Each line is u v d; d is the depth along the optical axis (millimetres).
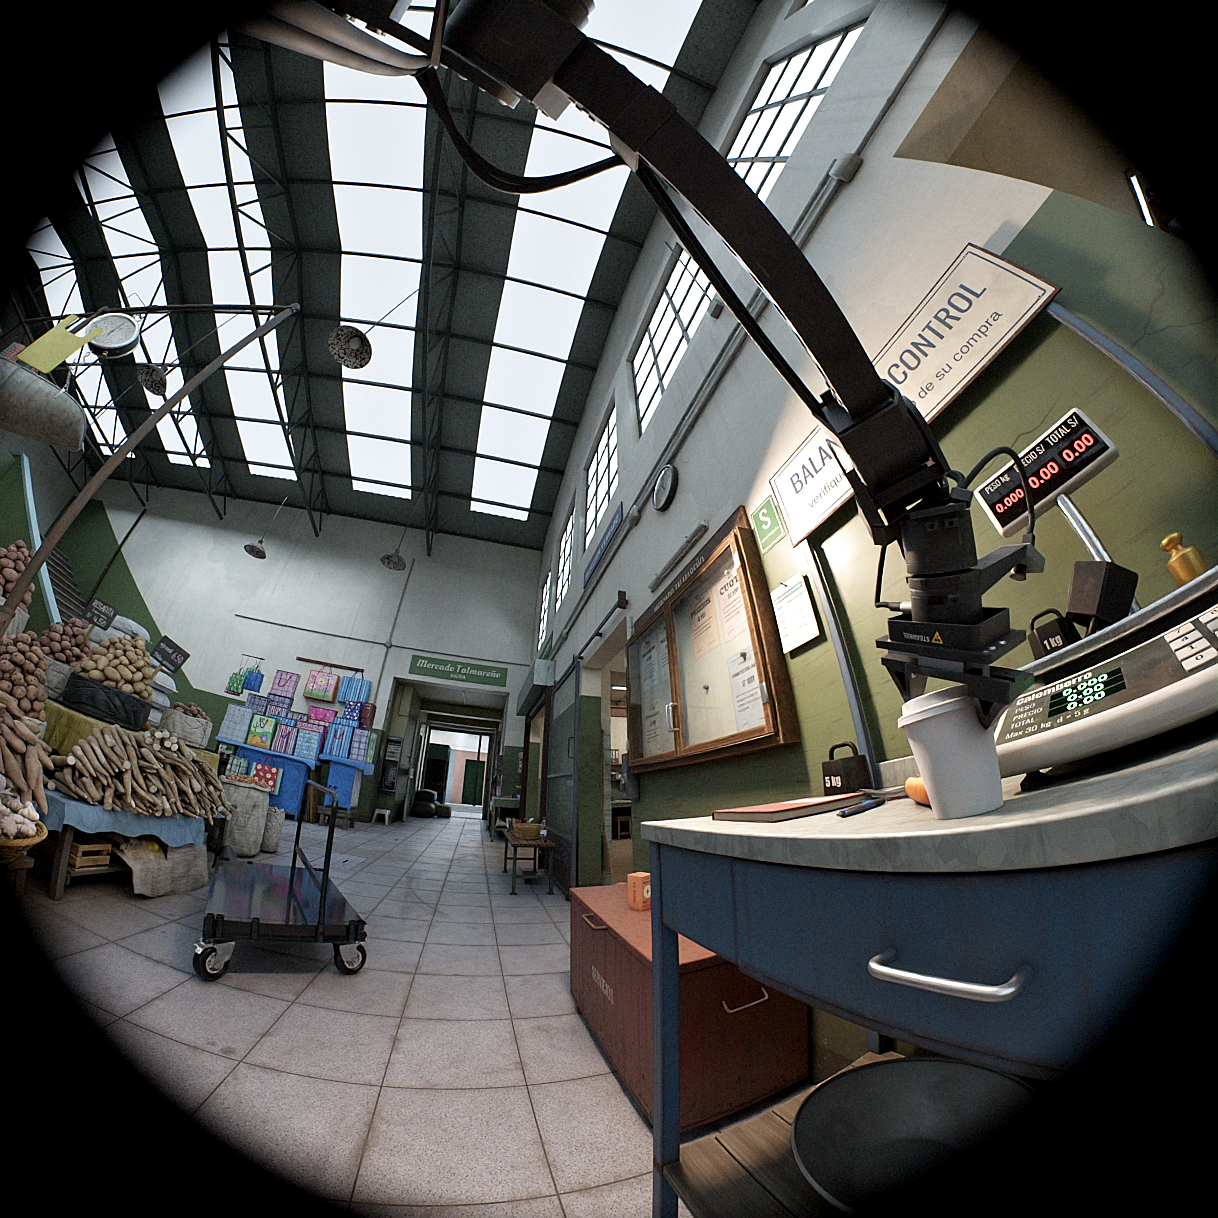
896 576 765
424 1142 301
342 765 4713
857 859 220
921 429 214
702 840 414
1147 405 249
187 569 5989
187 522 6424
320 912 943
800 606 1049
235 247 3508
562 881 2775
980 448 571
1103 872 78
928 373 652
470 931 1661
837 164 845
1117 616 208
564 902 2404
